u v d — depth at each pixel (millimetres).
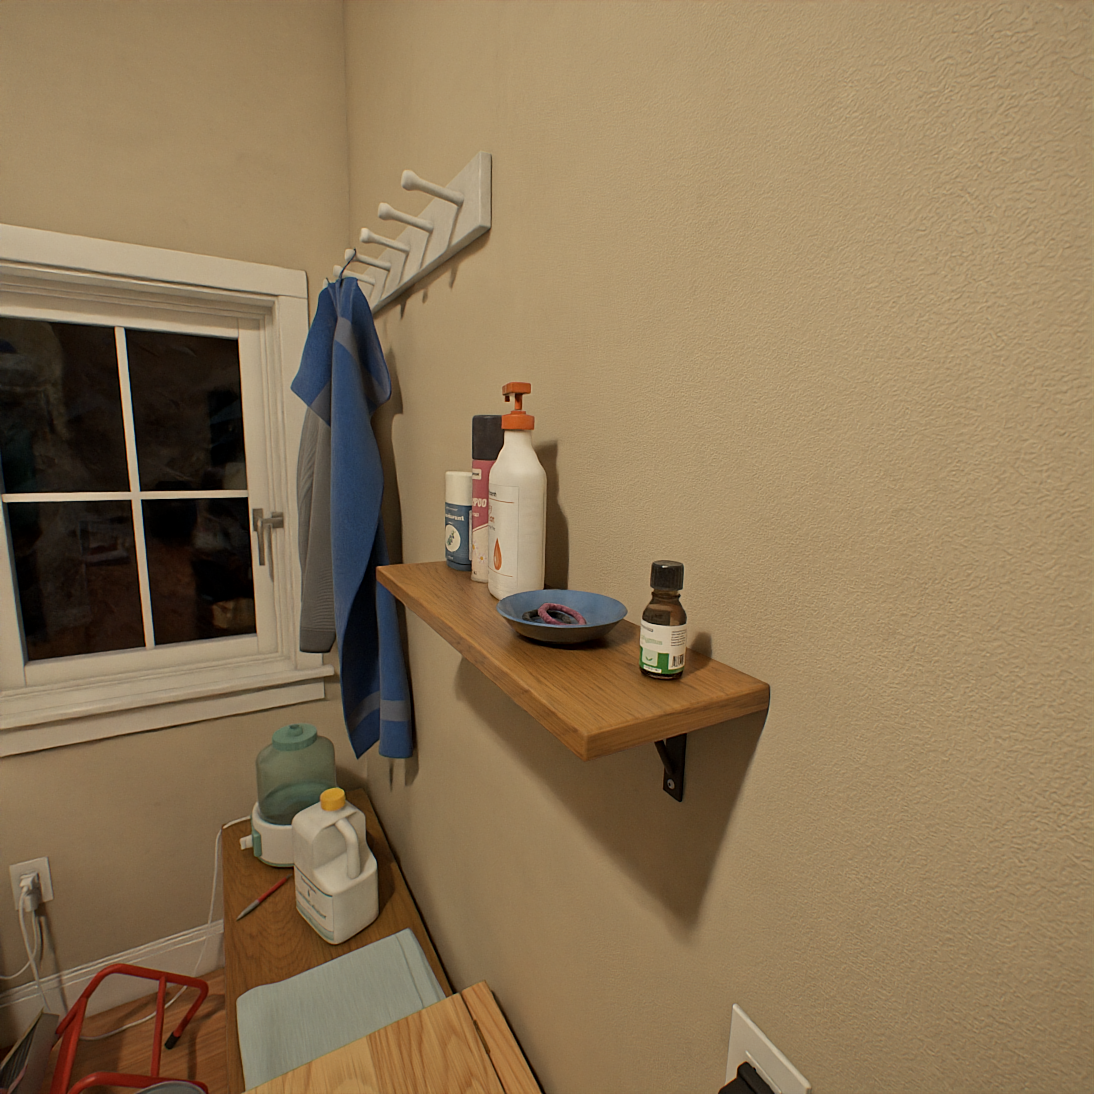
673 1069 544
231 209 1341
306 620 1284
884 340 333
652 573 413
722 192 428
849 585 361
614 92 528
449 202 836
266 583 1609
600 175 554
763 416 409
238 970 1086
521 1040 849
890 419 332
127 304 1358
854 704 363
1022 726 286
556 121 614
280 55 1339
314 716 1625
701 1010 504
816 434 374
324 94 1395
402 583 675
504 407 766
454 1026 831
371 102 1225
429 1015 846
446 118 875
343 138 1429
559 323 635
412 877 1337
